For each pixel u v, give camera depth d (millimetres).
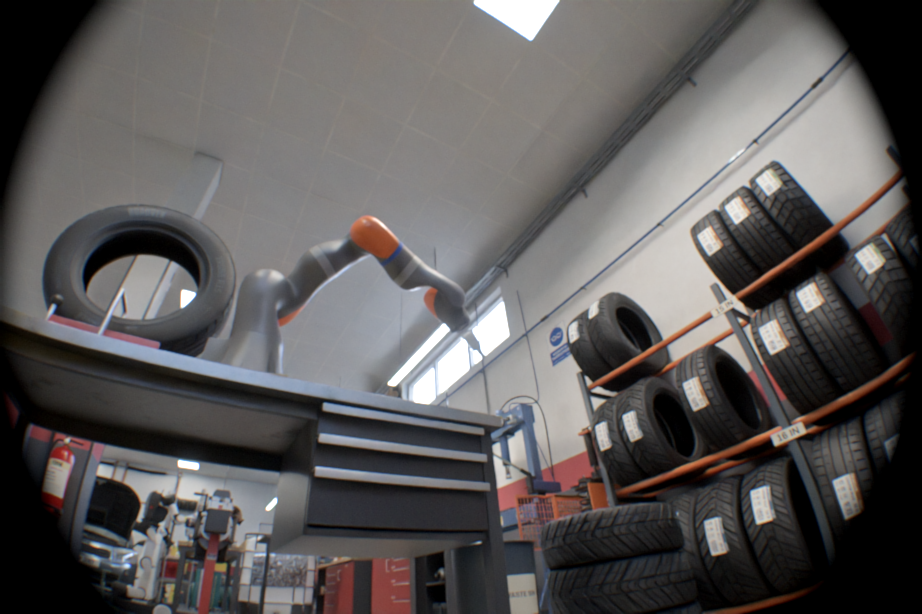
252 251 4926
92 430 1216
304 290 1421
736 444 1844
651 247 3262
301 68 3304
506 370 4552
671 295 2979
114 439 1242
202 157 3807
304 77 3363
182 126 3582
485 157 4135
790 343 1634
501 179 4360
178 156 3823
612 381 2710
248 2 2846
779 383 1651
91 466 2129
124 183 3982
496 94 3617
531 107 3740
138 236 1493
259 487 13166
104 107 3308
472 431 1344
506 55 3351
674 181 3218
